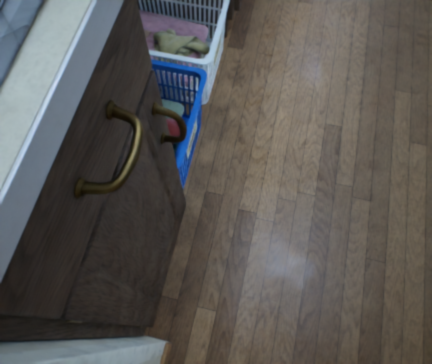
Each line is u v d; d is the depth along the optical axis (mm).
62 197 332
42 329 391
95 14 292
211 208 1167
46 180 300
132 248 598
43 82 260
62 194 331
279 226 1144
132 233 580
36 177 258
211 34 1427
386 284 1078
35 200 263
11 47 264
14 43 266
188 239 1130
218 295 1068
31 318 363
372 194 1183
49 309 353
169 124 1116
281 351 1012
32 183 255
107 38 354
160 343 859
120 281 587
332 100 1318
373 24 1451
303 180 1202
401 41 1418
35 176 257
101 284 484
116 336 687
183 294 1069
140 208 595
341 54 1396
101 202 425
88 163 370
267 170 1216
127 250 573
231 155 1237
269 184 1197
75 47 273
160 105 581
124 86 420
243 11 1478
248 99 1321
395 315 1046
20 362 260
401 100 1317
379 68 1371
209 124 1282
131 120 384
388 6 1486
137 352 619
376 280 1082
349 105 1310
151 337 1021
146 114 522
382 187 1192
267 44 1415
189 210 1165
